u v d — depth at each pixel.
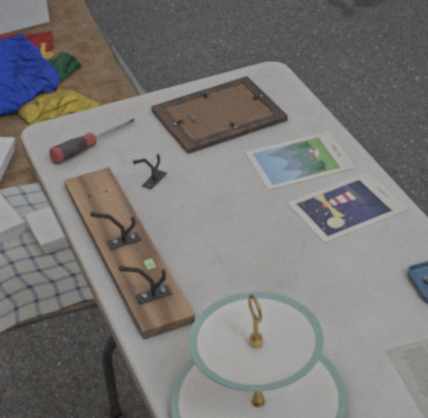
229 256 1.829
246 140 2.093
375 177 1.981
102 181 1.979
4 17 3.938
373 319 1.695
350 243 1.840
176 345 1.671
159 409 1.572
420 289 1.723
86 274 1.823
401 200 1.925
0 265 2.957
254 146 2.076
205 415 1.549
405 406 1.554
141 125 2.150
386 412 1.547
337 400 1.549
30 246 3.014
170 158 2.058
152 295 1.729
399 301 1.724
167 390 1.600
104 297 1.764
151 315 1.699
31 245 3.017
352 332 1.675
